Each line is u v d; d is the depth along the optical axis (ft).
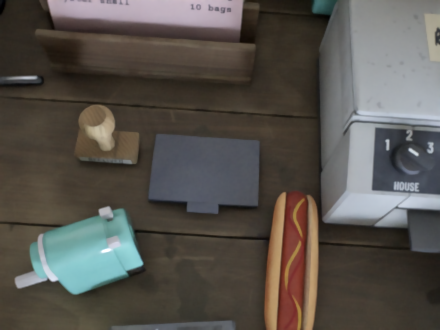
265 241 1.571
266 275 1.467
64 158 1.656
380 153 1.271
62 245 1.261
